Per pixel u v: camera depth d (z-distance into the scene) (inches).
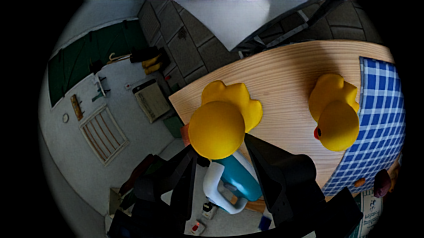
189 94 9.46
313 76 3.91
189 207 2.77
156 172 2.54
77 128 18.48
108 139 33.54
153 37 44.95
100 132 30.77
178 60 49.33
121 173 37.34
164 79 63.30
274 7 4.07
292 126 6.34
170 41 43.14
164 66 56.48
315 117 4.04
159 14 32.45
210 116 2.92
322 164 6.32
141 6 27.97
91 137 25.91
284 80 5.01
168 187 2.16
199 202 22.91
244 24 6.23
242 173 10.09
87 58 17.39
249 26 6.18
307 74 4.06
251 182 10.56
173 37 40.96
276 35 24.05
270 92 5.89
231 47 8.16
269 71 5.16
